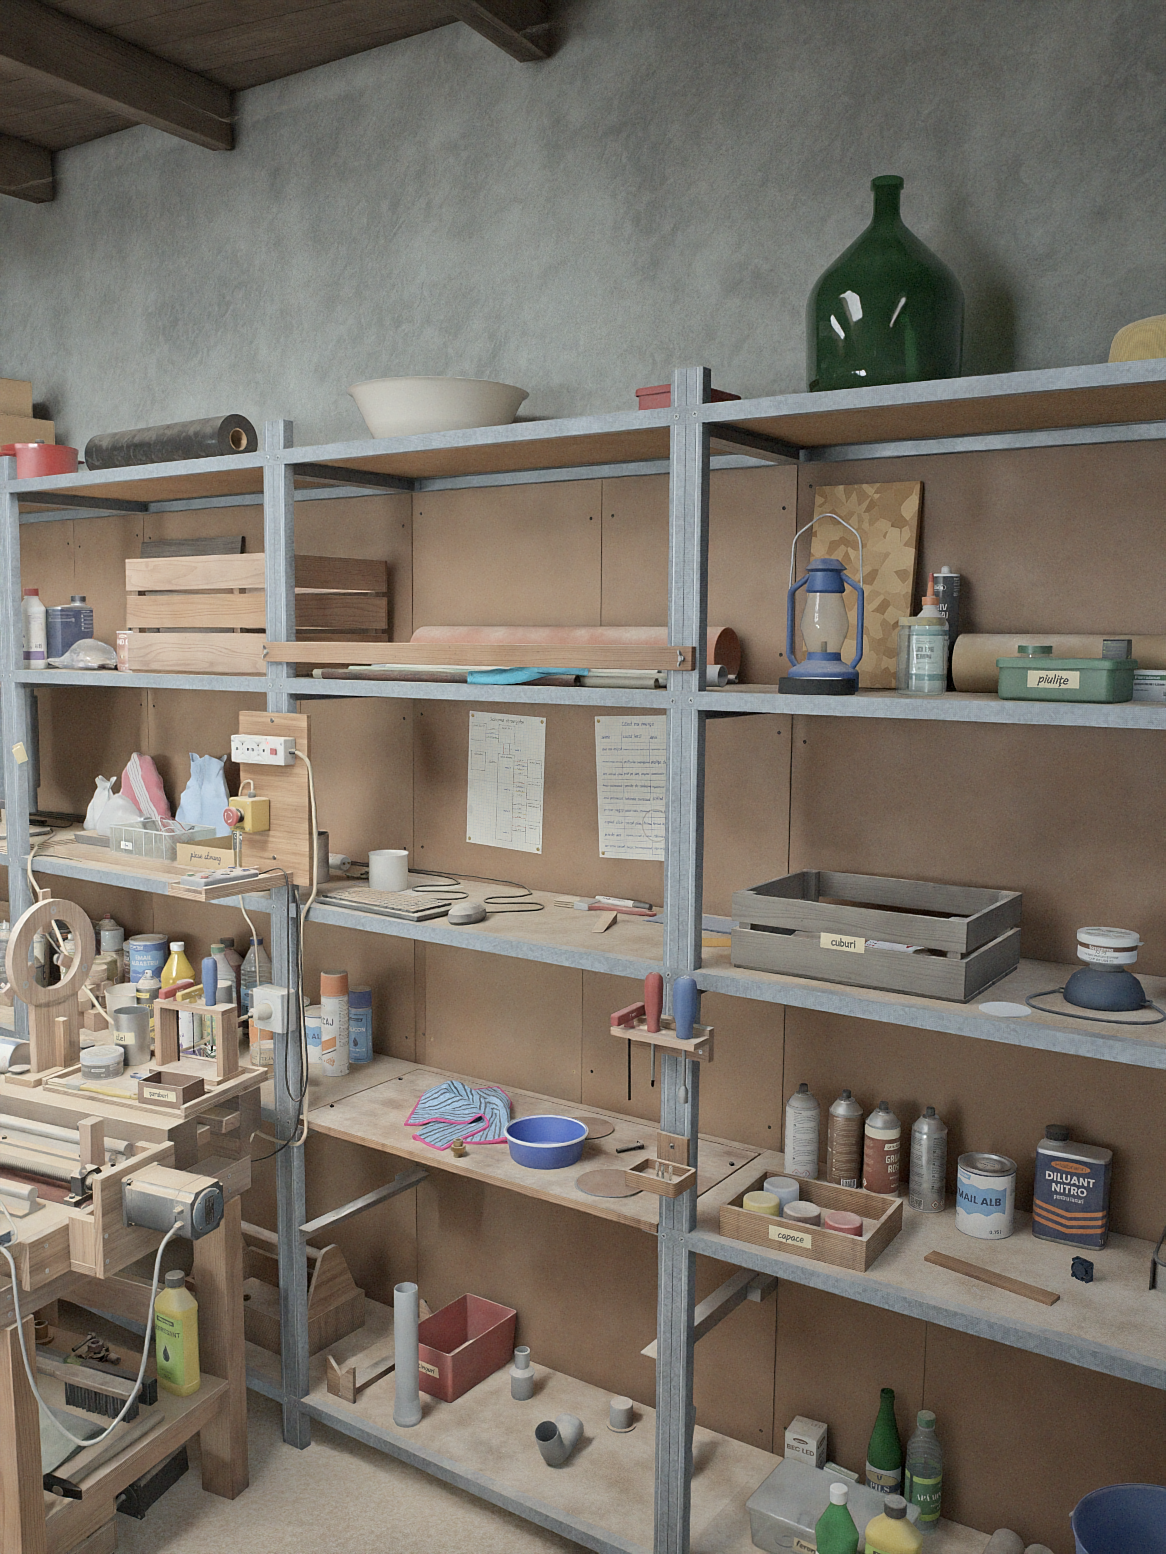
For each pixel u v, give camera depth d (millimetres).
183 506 3478
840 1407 2595
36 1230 2172
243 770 2786
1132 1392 2270
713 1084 2701
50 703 3879
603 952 2343
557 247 2783
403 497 3041
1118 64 2135
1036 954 2306
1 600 3259
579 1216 2924
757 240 2524
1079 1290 2065
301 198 3187
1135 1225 2246
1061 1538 2361
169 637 2975
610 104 2681
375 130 3038
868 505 2390
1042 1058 2315
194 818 3413
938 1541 2423
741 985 2165
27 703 3416
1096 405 1981
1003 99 2243
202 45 2977
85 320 3693
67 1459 2404
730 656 2590
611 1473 2627
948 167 2307
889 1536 2156
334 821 3252
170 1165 2319
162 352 3519
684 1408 2298
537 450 2529
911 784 2410
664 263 2642
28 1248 2128
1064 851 2264
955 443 2315
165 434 2961
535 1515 2514
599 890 2821
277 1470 2814
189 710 3526
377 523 3093
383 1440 2734
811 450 2469
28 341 3851
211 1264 2669
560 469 2792
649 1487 2583
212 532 3418
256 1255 3387
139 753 3556
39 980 3484
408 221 3005
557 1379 2966
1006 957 2183
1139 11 2109
